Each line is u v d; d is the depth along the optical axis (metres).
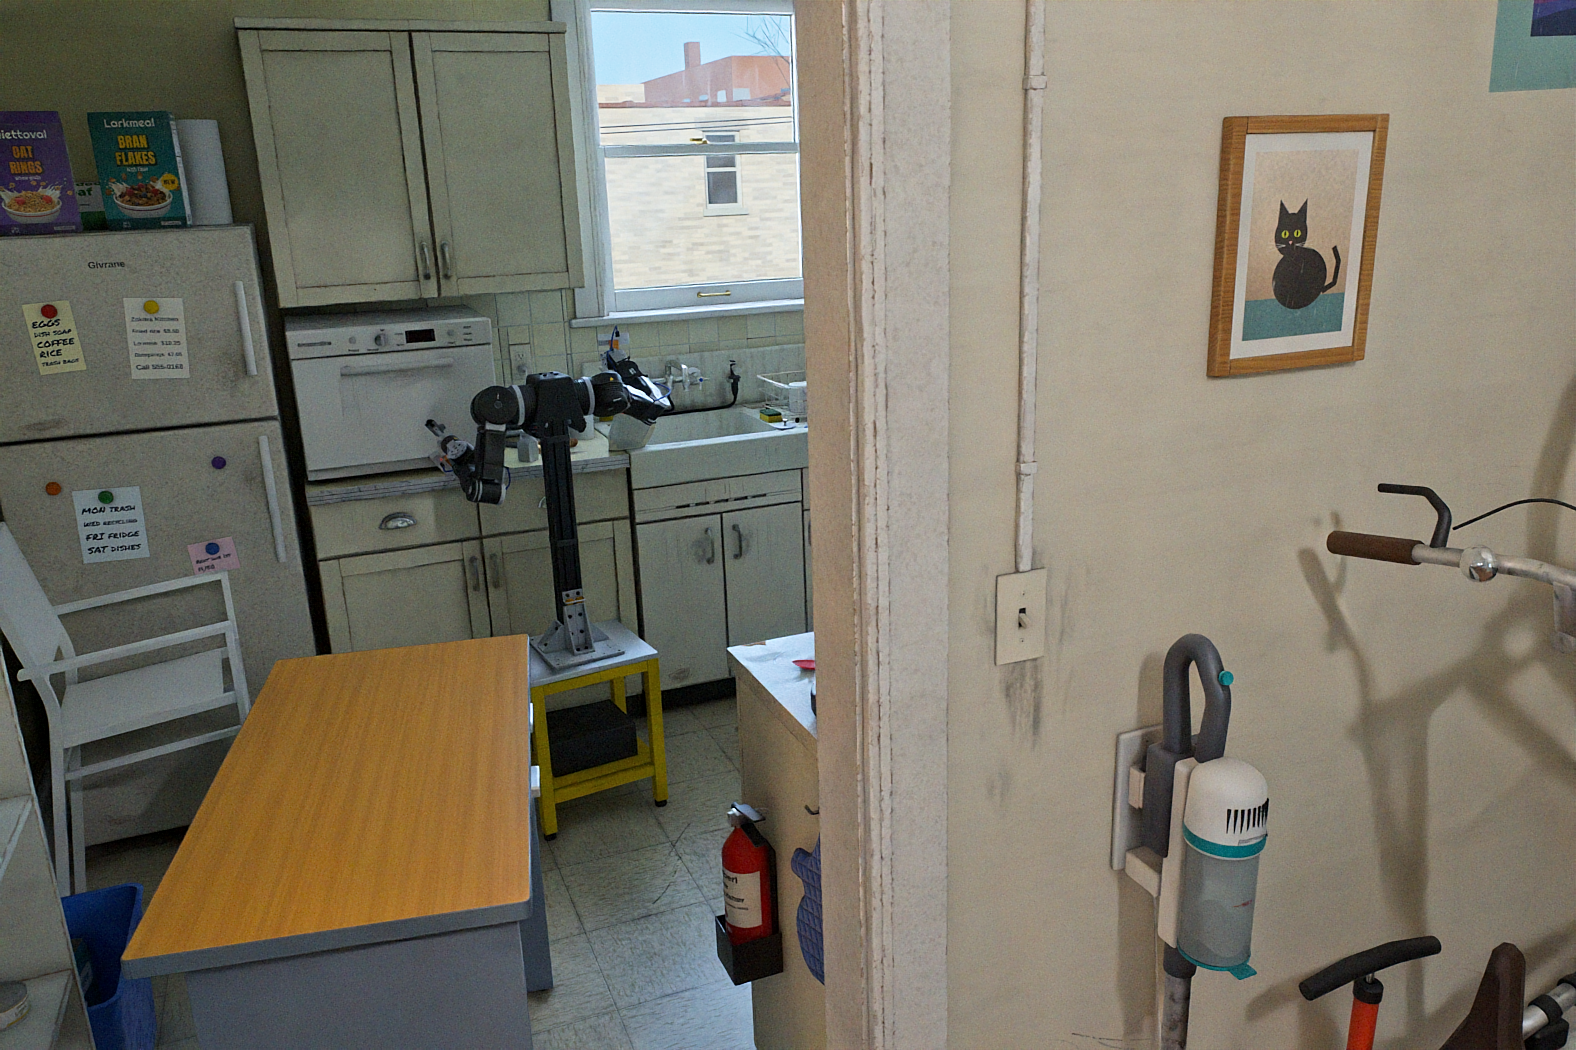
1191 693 1.587
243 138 3.601
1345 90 1.438
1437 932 1.930
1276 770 1.688
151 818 3.273
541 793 3.212
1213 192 1.400
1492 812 1.907
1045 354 1.366
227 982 1.541
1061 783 1.537
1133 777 1.556
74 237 2.874
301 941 1.503
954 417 1.340
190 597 3.172
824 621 1.441
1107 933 1.638
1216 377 1.470
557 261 3.715
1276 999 1.814
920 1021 1.518
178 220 3.117
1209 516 1.522
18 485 2.954
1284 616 1.618
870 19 1.166
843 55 1.187
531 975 2.633
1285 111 1.411
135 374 2.991
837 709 1.441
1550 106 1.574
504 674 2.278
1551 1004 1.453
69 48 3.380
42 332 2.892
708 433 4.251
